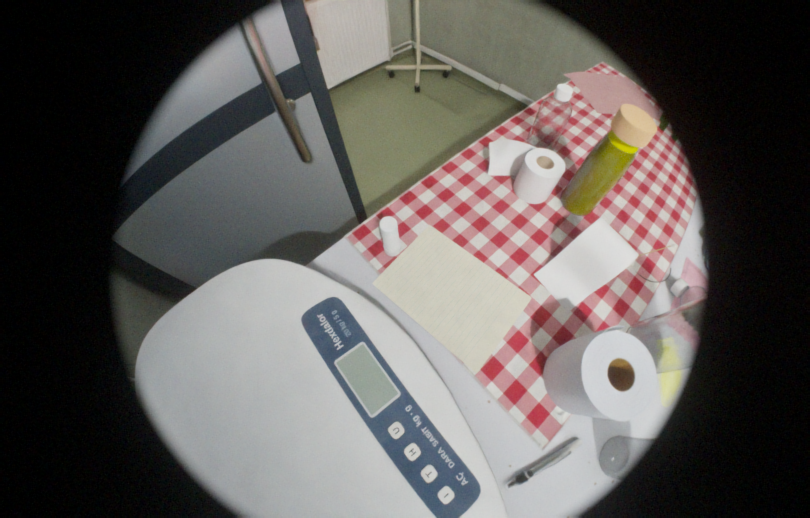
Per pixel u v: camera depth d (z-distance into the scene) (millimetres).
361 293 420
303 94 611
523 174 440
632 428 317
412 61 2162
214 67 433
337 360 324
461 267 428
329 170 855
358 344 337
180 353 323
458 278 421
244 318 344
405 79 2041
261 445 297
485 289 411
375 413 298
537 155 430
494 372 362
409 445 283
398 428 291
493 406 345
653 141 543
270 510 264
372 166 1649
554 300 400
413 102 1903
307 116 666
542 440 323
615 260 346
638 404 245
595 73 662
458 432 297
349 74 1861
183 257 683
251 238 822
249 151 623
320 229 1032
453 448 287
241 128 566
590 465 304
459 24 1691
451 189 495
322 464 288
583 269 382
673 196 474
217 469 283
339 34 1585
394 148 1706
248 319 345
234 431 303
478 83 1946
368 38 1738
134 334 524
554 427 328
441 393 319
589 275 378
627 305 389
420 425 296
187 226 634
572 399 287
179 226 617
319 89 629
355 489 272
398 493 263
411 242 452
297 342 333
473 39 1705
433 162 1641
